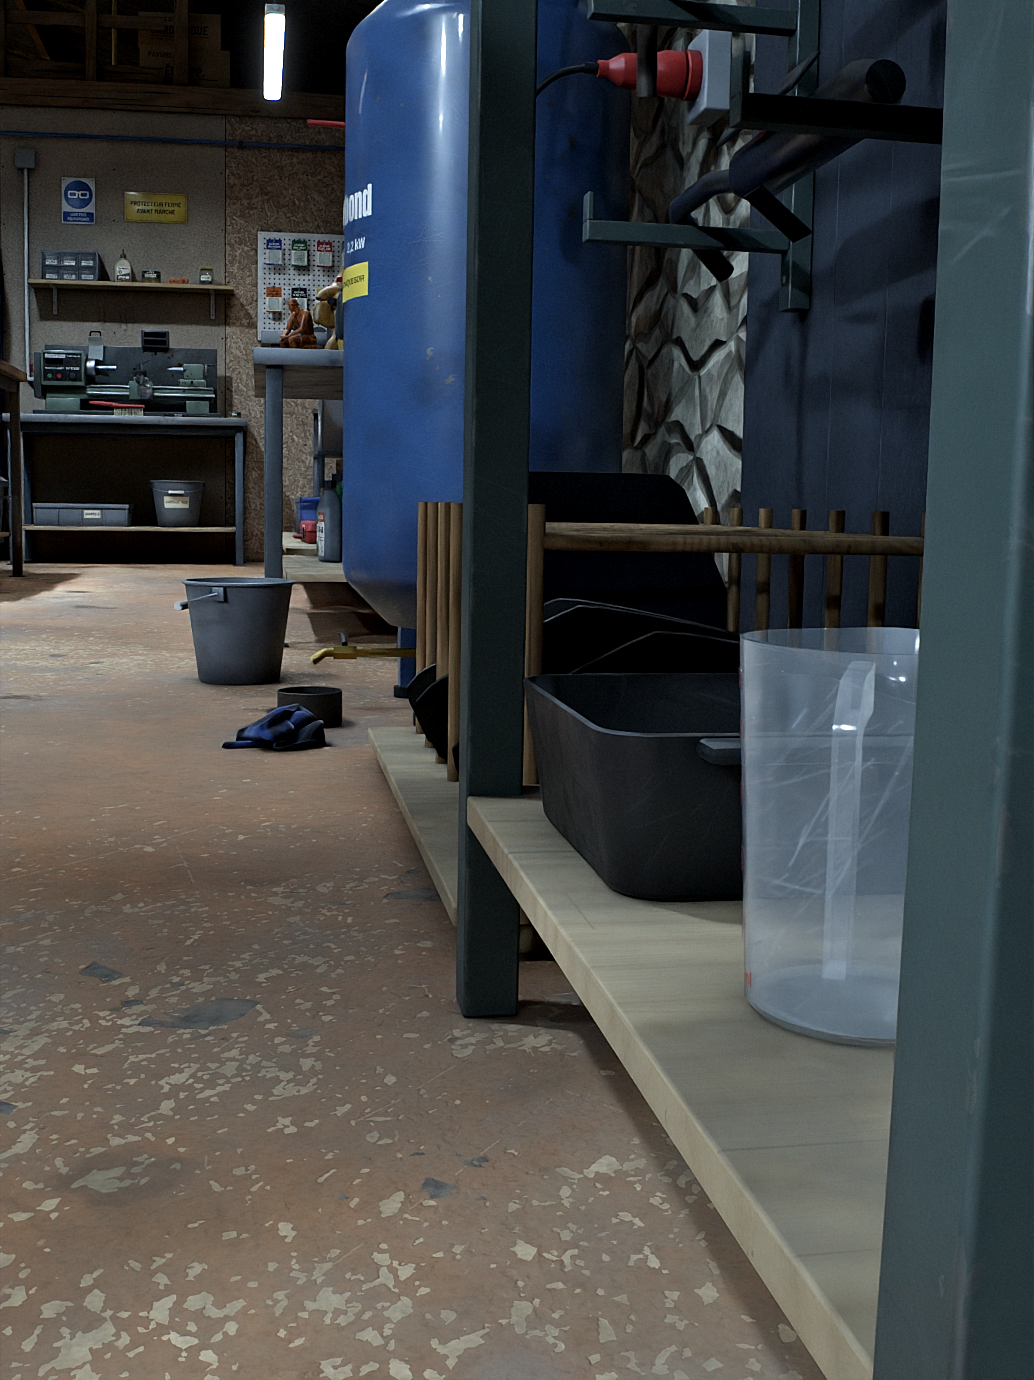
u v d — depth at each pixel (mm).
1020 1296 295
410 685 1781
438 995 1070
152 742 2146
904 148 1604
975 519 286
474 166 951
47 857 1452
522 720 1001
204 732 2247
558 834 890
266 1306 648
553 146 2225
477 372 964
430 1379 595
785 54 1965
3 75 7749
